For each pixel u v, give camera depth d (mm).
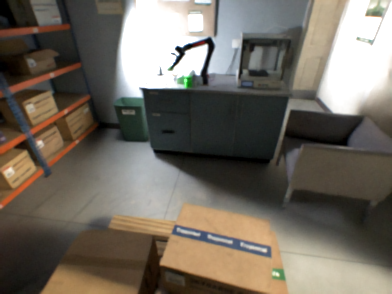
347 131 1926
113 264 1046
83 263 1050
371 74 2632
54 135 2441
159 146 2529
